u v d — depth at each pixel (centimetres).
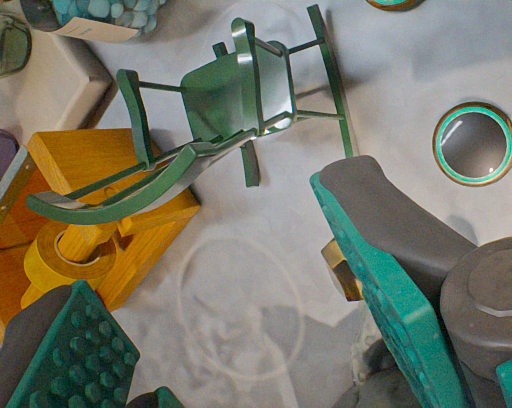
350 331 25.4
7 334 5.9
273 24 27.2
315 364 26.0
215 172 28.1
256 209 27.2
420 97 24.6
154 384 29.4
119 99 30.6
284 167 26.7
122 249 27.9
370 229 6.0
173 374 28.9
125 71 18.8
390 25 25.2
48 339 5.6
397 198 6.7
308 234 26.2
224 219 27.9
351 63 25.8
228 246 27.8
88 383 5.9
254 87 17.1
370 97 25.4
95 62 30.6
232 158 27.8
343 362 25.5
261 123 17.0
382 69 25.3
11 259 25.6
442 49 24.4
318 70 26.3
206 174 28.3
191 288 28.5
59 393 5.2
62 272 22.1
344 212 6.7
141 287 29.8
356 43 25.7
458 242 5.5
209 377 28.1
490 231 23.5
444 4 24.4
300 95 26.6
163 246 28.1
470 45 24.0
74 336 6.1
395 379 20.4
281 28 27.0
